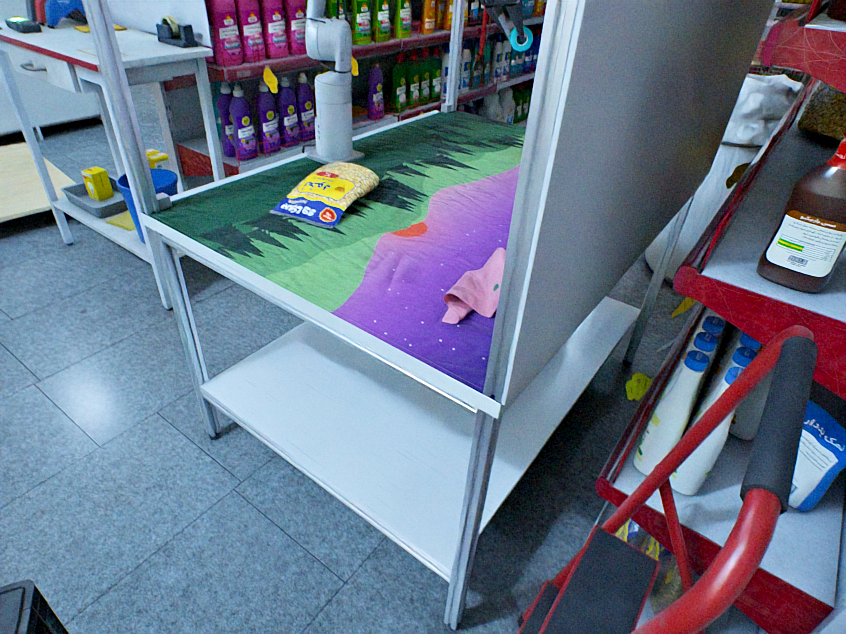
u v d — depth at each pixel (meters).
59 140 3.557
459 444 1.317
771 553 0.866
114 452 1.522
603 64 0.542
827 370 0.657
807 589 0.820
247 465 1.508
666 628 0.382
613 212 0.809
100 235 2.540
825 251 0.632
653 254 2.427
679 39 0.735
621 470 0.988
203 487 1.443
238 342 1.946
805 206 0.625
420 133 1.703
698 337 0.885
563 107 0.504
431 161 1.501
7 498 1.388
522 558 1.322
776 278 0.677
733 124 2.011
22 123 2.121
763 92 1.927
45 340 1.903
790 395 0.449
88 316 2.028
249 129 2.067
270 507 1.404
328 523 1.374
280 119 2.203
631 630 0.761
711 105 1.135
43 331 1.943
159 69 1.702
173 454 1.527
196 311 2.087
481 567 1.298
